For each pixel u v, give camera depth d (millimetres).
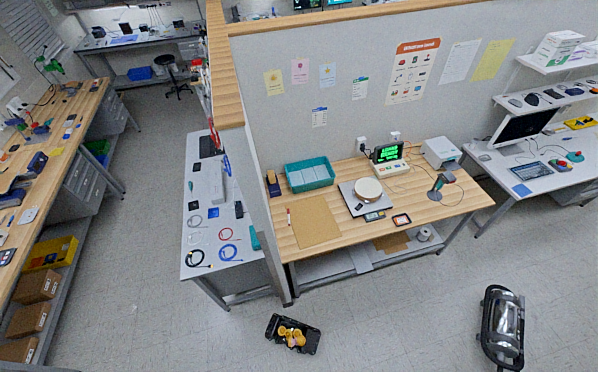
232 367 1964
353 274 2229
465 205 1785
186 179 2042
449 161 1967
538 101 1899
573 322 2079
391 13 1362
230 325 2155
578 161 2214
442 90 1867
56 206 2364
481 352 1970
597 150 2315
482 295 2239
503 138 2215
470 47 1660
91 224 2874
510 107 1931
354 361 1961
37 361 1884
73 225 2660
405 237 2387
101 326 2185
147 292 2359
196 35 4142
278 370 1941
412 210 1773
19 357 1839
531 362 1918
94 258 2601
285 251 1607
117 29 4398
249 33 1249
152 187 3206
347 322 2138
